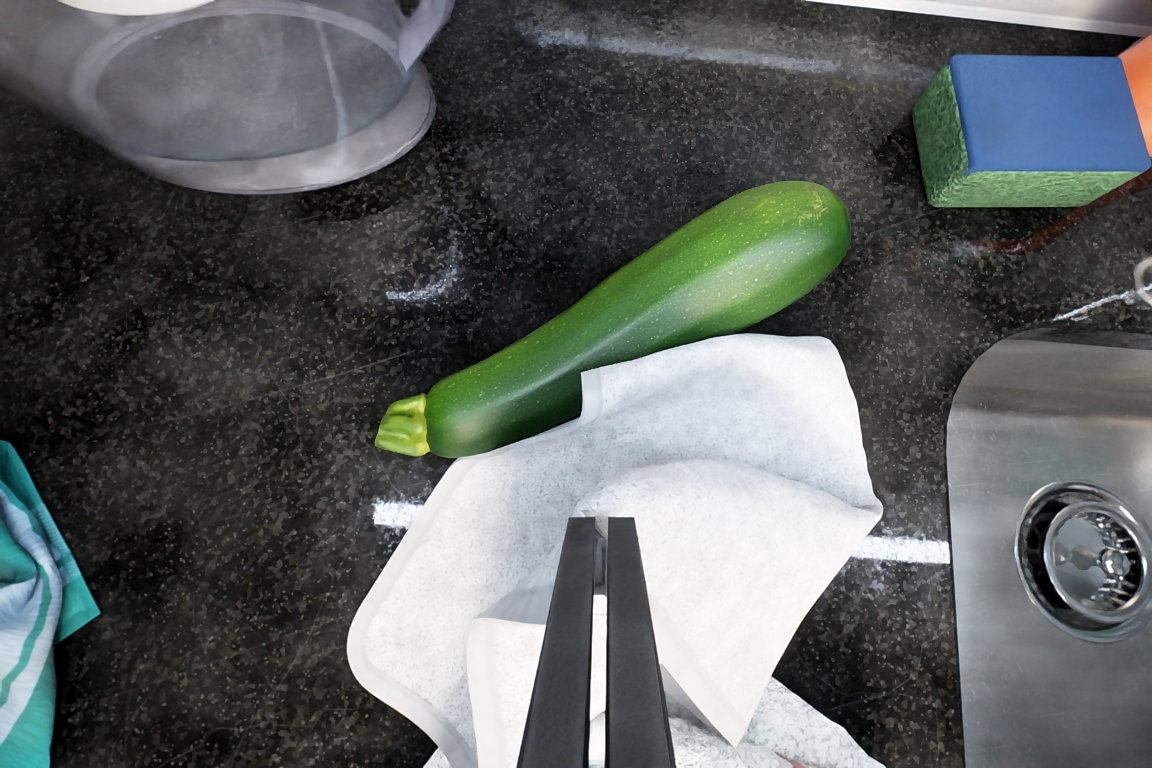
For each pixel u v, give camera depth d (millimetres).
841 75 316
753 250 229
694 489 142
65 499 239
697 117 304
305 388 256
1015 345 342
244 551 238
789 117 307
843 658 240
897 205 297
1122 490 471
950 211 298
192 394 253
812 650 240
